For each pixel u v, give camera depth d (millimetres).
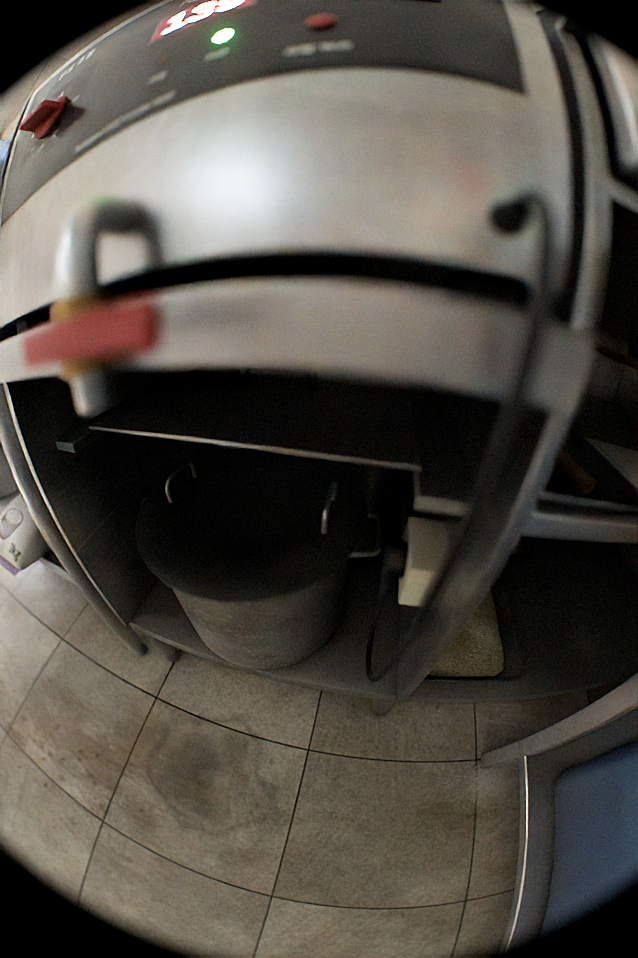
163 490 357
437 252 94
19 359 123
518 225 73
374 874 162
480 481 100
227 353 109
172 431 258
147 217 94
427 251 94
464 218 84
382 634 427
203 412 301
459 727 396
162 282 178
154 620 398
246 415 297
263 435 259
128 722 333
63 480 259
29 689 287
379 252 99
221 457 439
